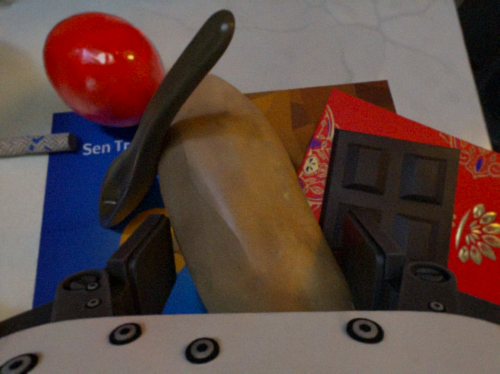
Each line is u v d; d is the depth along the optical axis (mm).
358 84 199
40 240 171
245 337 51
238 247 105
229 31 80
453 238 156
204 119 121
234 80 202
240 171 113
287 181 123
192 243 114
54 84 153
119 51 146
